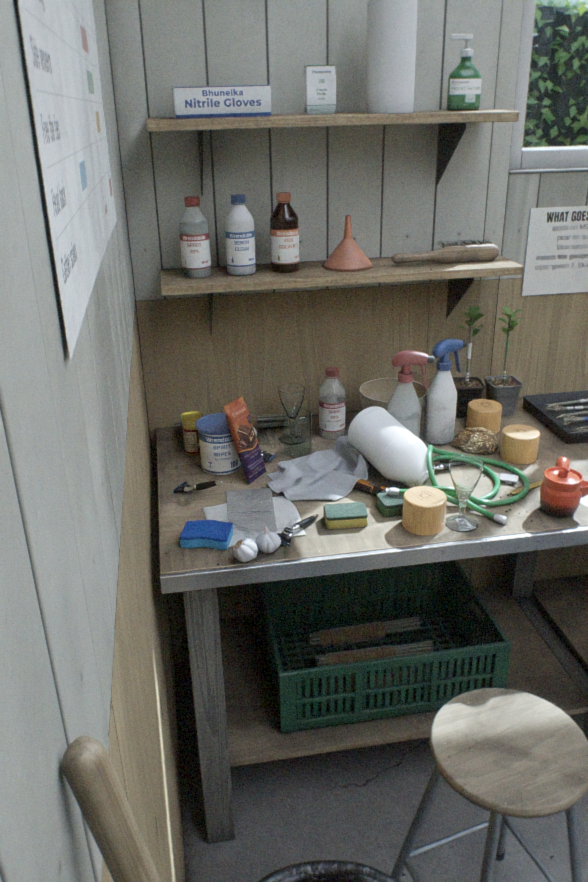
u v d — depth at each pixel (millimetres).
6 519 351
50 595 439
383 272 1863
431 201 1997
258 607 2447
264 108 1681
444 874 1812
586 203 2072
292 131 1867
